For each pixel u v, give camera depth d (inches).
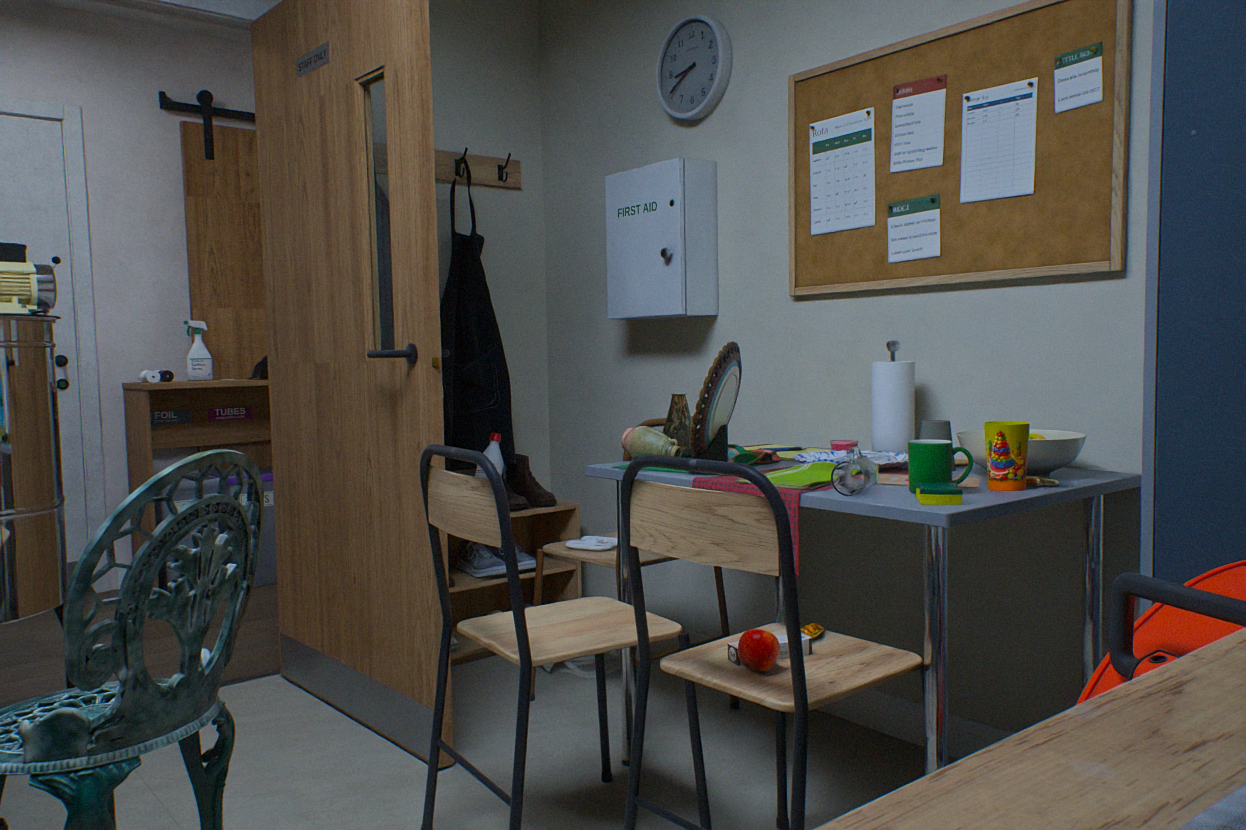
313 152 107.83
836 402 105.49
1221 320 60.09
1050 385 87.03
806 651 70.93
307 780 94.05
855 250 101.64
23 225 163.91
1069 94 83.67
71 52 167.18
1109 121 81.31
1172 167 61.73
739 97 113.93
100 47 169.79
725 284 117.43
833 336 105.28
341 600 109.50
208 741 104.28
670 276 116.07
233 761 98.96
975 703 94.73
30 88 163.77
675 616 128.14
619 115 130.99
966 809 8.99
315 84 106.34
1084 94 82.70
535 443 146.86
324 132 105.46
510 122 141.86
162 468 178.44
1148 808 8.98
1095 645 81.51
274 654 133.94
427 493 80.39
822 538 108.12
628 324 132.11
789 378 110.45
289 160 112.75
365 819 85.89
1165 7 61.61
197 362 174.54
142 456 163.10
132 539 171.88
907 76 95.75
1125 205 80.92
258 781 94.15
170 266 177.86
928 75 93.97
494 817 85.63
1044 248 86.09
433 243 92.40
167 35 176.18
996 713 93.08
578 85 137.58
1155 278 62.83
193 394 177.36
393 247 95.63
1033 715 90.22
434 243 92.47
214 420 179.76
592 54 134.72
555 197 143.46
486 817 85.67
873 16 99.14
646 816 85.20
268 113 116.37
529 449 146.24
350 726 107.32
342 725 107.67
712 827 83.05
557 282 144.34
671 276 115.94
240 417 182.59
